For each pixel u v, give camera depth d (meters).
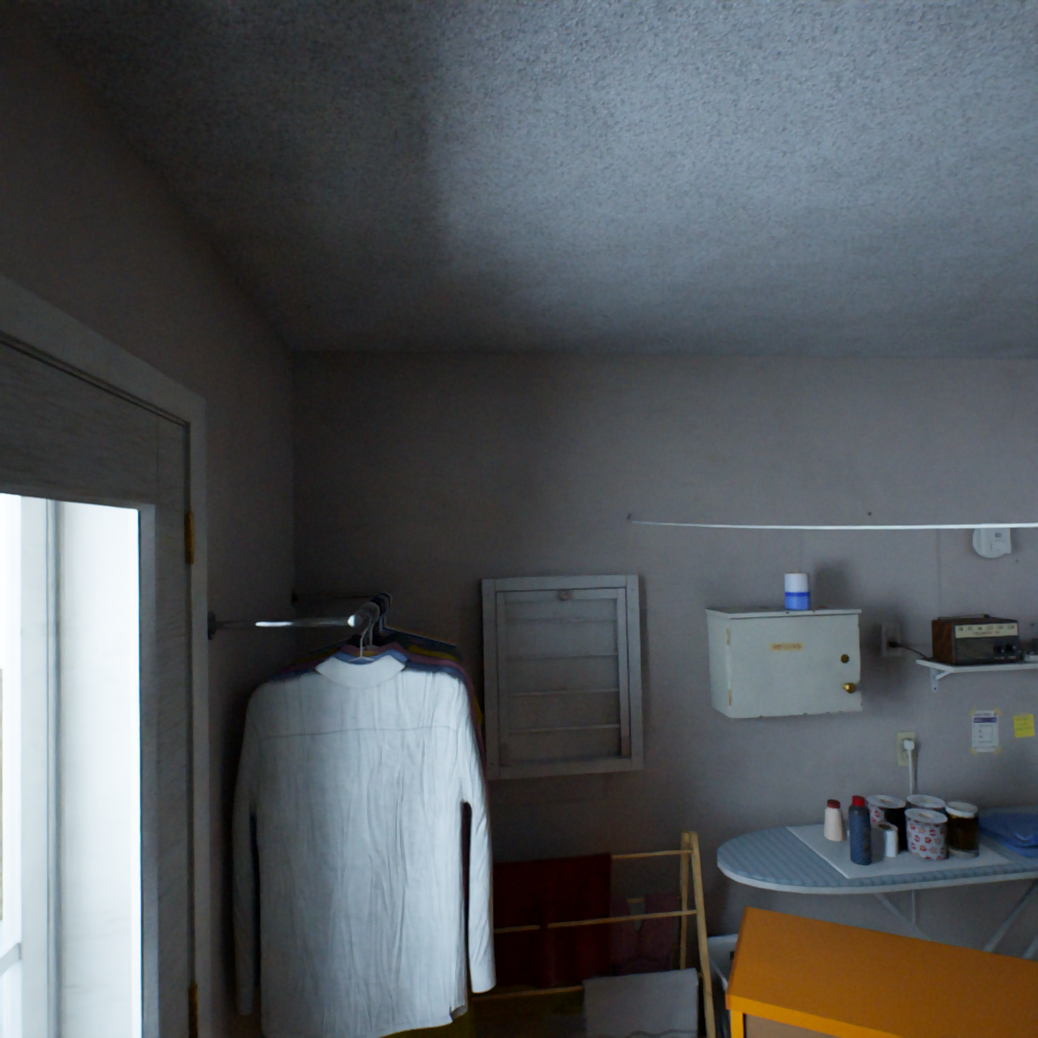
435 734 1.408
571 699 2.128
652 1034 1.831
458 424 2.117
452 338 1.981
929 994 1.148
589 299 1.691
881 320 1.910
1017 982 1.174
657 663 2.173
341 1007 1.357
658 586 2.181
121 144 0.975
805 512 2.253
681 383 2.214
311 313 1.744
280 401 1.907
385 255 1.409
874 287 1.656
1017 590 2.342
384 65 0.854
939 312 1.853
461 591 2.102
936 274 1.583
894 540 2.290
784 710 2.035
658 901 1.965
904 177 1.151
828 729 2.238
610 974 1.877
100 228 0.909
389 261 1.439
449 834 1.391
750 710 2.022
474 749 1.406
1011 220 1.319
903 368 2.315
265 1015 1.330
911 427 2.312
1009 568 2.341
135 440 1.001
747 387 2.242
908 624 2.286
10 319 0.695
